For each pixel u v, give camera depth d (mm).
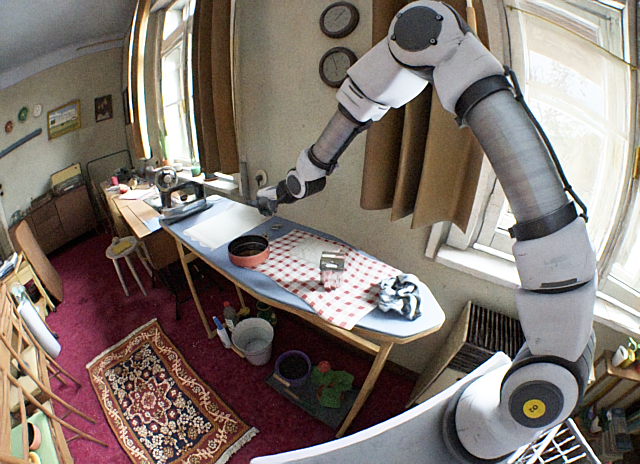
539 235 137
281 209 1111
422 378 832
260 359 1109
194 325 1368
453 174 448
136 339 1169
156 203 1283
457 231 646
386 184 525
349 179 824
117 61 1889
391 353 1074
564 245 114
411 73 228
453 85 168
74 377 722
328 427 856
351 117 321
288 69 757
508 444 118
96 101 1932
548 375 108
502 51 336
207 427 788
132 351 1081
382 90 252
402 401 955
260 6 663
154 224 1025
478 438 159
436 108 340
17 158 966
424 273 792
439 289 777
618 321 214
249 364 1160
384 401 967
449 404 249
